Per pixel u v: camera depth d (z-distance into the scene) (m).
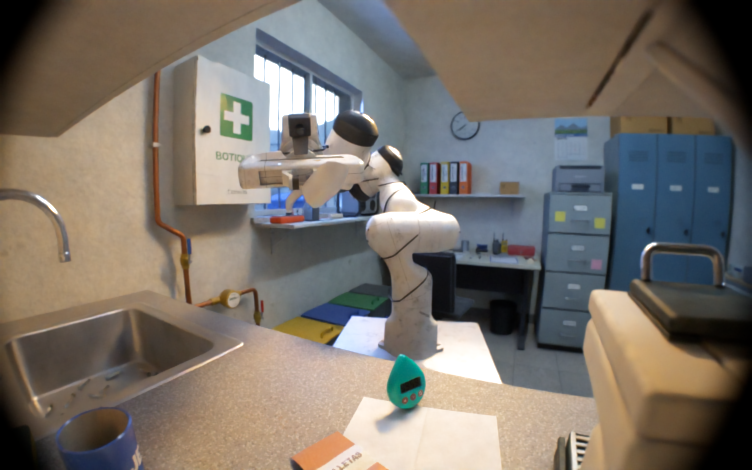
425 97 3.226
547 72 0.174
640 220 2.052
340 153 0.625
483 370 0.730
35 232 0.723
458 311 2.141
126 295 0.969
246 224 1.503
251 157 0.496
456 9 0.118
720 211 1.753
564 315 2.285
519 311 3.019
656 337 0.157
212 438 0.371
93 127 0.851
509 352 2.405
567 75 0.175
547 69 0.170
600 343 0.216
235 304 1.324
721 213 1.751
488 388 0.497
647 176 1.994
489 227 3.079
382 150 0.999
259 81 1.302
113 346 0.793
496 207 3.026
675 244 0.217
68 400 0.597
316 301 2.076
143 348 0.846
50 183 0.752
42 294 0.743
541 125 2.738
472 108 0.262
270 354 0.623
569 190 2.233
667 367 0.124
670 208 1.936
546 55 0.152
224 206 1.378
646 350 0.144
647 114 0.228
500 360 2.285
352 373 0.558
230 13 0.269
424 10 0.120
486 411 0.436
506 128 2.892
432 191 3.015
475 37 0.141
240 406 0.447
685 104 0.189
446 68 0.181
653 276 2.037
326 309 1.975
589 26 0.117
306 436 0.390
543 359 2.249
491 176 3.014
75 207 0.827
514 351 2.416
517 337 2.678
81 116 0.530
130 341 0.837
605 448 0.145
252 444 0.368
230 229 1.417
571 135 2.617
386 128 2.949
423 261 2.085
